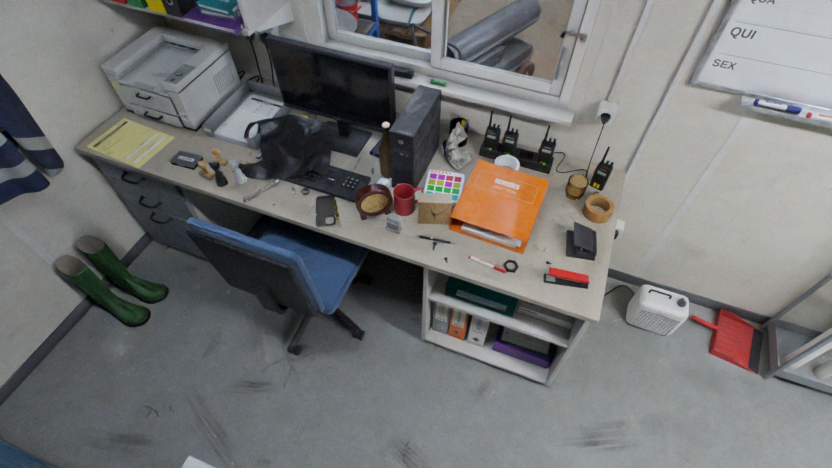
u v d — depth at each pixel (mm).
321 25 1960
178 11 1776
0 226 1847
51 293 2138
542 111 1817
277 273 1537
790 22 1342
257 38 2077
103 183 2220
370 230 1733
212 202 2230
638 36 1522
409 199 1704
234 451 1959
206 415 2045
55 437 1988
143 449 1961
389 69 1641
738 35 1415
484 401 2089
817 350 1967
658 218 2071
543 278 1612
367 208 1717
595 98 1753
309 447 1970
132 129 2060
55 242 2083
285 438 1990
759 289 2166
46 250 2054
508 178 1792
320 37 2007
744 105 1497
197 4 1833
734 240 2008
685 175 1858
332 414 2051
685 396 2108
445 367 2182
